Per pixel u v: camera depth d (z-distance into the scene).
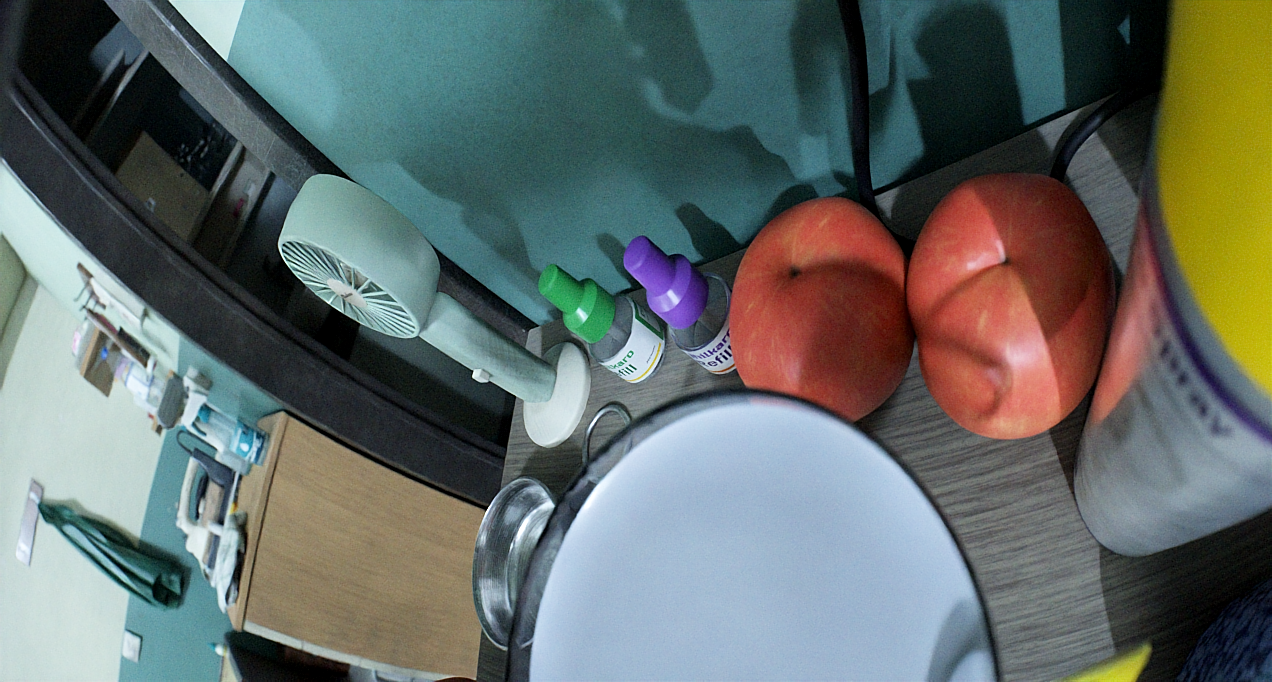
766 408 0.101
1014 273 0.140
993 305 0.139
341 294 0.235
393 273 0.218
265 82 0.245
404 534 1.028
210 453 1.575
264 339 0.801
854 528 0.081
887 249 0.189
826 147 0.274
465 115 0.267
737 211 0.315
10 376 0.657
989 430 0.150
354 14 0.217
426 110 0.264
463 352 0.280
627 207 0.317
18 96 0.321
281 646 1.455
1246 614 0.068
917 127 0.259
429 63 0.241
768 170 0.289
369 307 0.240
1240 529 0.098
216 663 1.195
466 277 0.385
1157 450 0.060
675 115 0.263
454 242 0.355
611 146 0.281
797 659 0.074
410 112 0.265
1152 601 0.111
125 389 1.242
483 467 1.216
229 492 0.929
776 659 0.076
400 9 0.217
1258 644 0.052
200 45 0.215
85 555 0.759
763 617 0.082
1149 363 0.056
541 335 0.394
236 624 0.584
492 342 0.294
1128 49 0.206
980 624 0.060
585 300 0.271
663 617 0.092
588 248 0.350
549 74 0.247
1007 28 0.211
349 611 0.828
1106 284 0.131
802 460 0.094
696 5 0.218
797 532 0.087
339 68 0.241
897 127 0.260
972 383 0.141
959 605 0.064
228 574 0.612
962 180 0.245
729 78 0.245
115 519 1.007
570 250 0.353
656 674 0.086
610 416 0.311
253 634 1.433
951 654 0.061
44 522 0.645
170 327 0.631
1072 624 0.127
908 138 0.265
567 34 0.230
